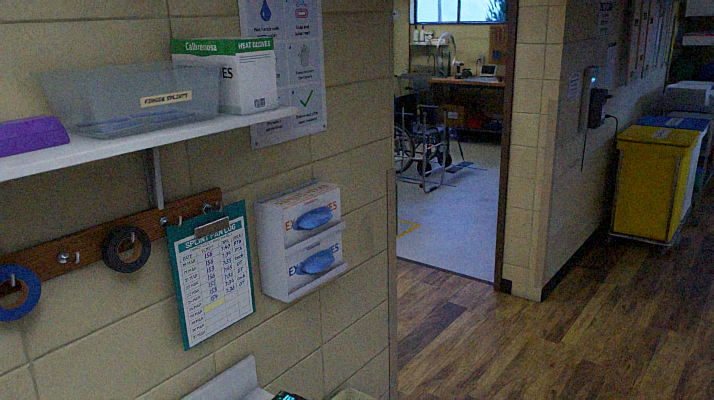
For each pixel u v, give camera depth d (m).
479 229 4.876
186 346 1.307
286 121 1.477
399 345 3.223
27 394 1.058
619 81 4.296
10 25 0.927
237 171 1.378
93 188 1.091
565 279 3.938
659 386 2.811
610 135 4.368
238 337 1.481
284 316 1.616
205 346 1.394
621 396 2.748
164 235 1.220
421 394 2.807
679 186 4.074
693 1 5.529
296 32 1.449
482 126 7.851
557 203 3.561
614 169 4.687
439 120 8.657
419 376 2.945
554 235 3.632
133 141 0.871
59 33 0.991
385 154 1.888
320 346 1.783
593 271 4.043
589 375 2.911
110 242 1.076
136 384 1.250
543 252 3.526
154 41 1.139
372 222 1.898
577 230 4.073
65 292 1.082
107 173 1.108
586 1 3.316
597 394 2.767
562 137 3.405
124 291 1.185
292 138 1.507
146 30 1.121
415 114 6.845
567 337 3.250
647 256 4.256
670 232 4.183
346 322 1.878
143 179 1.174
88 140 0.888
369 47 1.715
